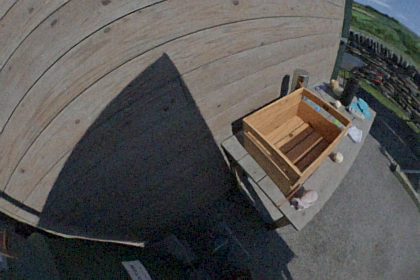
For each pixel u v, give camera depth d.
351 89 0.626
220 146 0.806
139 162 0.566
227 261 1.020
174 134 0.573
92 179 0.466
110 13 0.199
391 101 1.520
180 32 0.329
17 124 0.173
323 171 0.556
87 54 0.233
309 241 0.955
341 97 0.736
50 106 0.236
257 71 0.587
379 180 0.992
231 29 0.392
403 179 0.772
